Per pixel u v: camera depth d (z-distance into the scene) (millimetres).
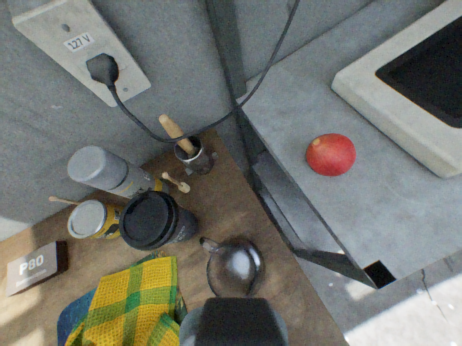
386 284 291
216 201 460
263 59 442
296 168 370
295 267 387
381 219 318
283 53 457
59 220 518
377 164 347
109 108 364
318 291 1107
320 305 361
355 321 1043
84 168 305
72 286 455
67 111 337
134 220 314
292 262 390
